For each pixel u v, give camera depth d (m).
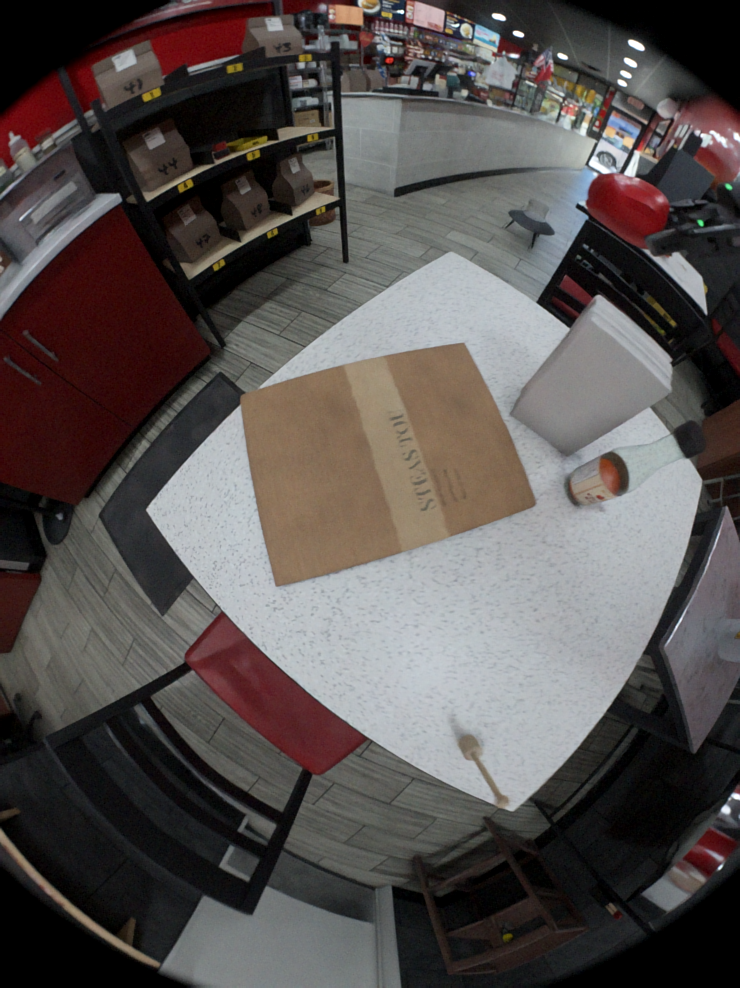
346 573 0.277
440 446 0.303
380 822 0.740
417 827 0.729
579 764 0.778
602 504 0.296
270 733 0.458
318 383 0.319
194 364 1.071
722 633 0.285
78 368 0.620
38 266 0.279
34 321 0.378
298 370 0.327
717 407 1.209
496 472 0.298
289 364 0.329
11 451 0.512
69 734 0.171
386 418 0.309
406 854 0.673
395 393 0.317
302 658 0.257
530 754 0.227
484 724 0.240
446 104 0.867
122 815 0.134
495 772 0.223
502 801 0.131
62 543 0.982
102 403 0.796
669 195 0.577
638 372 0.160
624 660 0.250
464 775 0.223
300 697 0.481
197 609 0.954
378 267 1.351
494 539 0.286
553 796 0.737
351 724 0.241
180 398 1.152
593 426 0.242
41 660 0.812
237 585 0.272
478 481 0.296
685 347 0.383
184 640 0.924
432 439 0.305
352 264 1.356
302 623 0.265
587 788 0.727
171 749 0.789
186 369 1.054
